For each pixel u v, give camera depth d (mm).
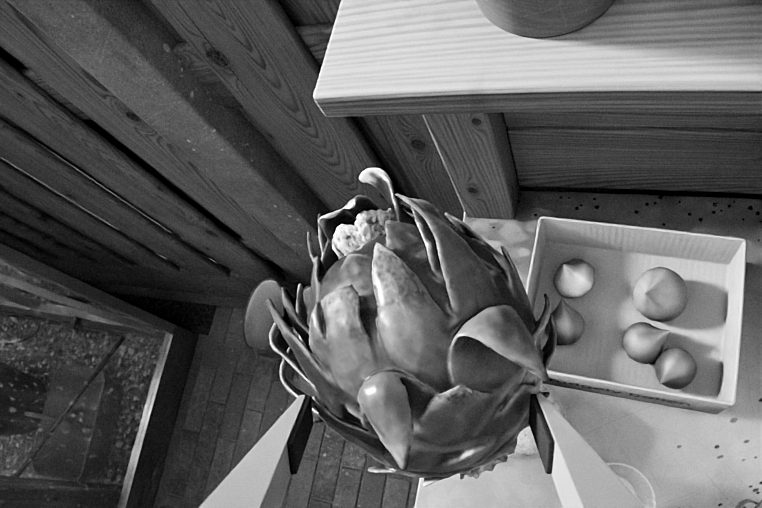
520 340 180
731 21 236
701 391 488
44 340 2041
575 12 245
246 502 145
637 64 244
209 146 783
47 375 1972
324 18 582
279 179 902
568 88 252
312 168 845
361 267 206
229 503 144
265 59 616
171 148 870
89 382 1564
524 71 263
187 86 688
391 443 178
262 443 174
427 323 187
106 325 1859
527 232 605
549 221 544
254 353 1712
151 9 613
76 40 595
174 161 913
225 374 1718
